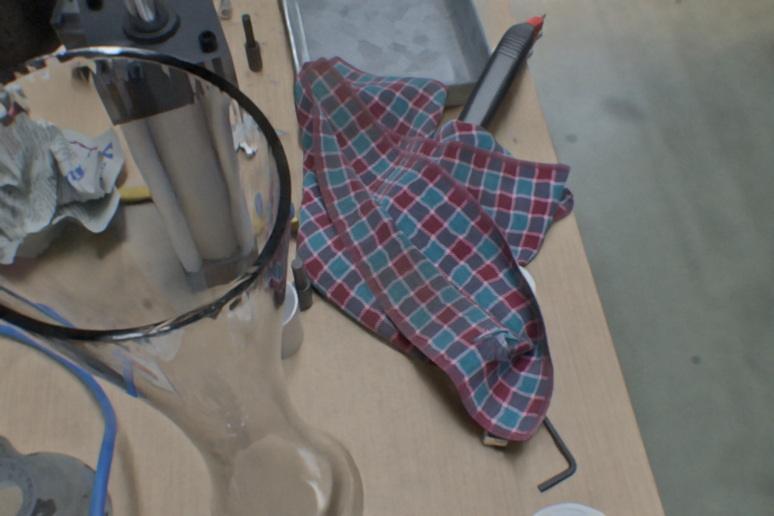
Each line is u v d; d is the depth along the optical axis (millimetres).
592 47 1772
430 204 456
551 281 475
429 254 456
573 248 487
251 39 531
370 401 436
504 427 407
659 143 1636
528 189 481
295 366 446
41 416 431
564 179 483
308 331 457
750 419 1338
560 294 471
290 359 449
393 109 511
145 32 312
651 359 1393
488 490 412
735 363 1390
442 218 455
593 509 372
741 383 1371
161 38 312
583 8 1835
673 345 1406
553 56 1758
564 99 1695
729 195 1571
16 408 433
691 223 1537
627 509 408
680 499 1270
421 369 446
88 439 425
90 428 428
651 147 1630
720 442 1318
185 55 310
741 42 1783
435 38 572
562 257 483
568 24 1808
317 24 579
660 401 1354
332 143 492
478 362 399
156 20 309
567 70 1737
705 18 1821
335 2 590
